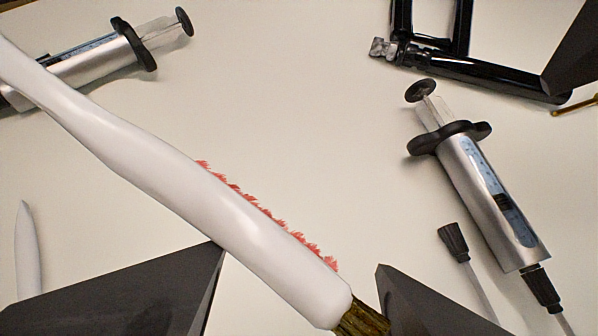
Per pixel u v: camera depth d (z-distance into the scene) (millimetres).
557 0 476
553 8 463
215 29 381
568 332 213
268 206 263
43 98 92
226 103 320
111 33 312
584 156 317
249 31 384
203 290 75
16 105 279
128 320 60
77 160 273
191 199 100
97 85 320
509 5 458
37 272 216
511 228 234
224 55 358
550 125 336
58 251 232
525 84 333
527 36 420
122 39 308
